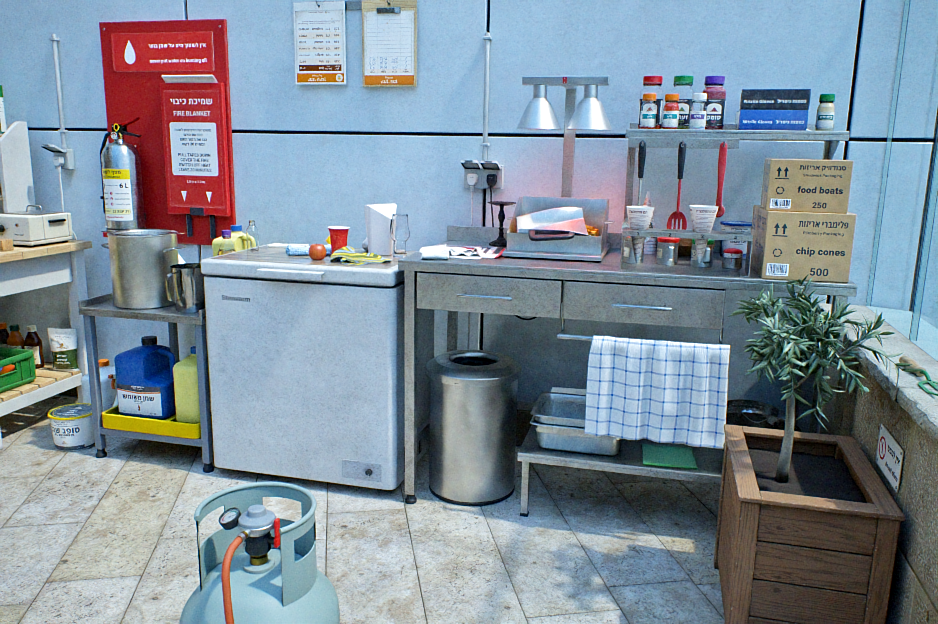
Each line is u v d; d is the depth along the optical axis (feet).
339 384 8.800
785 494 5.933
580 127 8.427
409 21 9.774
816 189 7.178
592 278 7.768
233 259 8.915
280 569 4.746
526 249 8.625
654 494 9.241
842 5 8.591
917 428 5.715
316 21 10.085
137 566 7.471
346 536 8.117
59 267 11.107
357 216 10.555
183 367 9.645
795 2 8.701
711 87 8.597
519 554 7.816
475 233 9.964
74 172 11.563
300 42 10.196
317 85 10.326
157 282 9.560
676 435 7.731
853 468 6.463
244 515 4.681
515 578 7.377
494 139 9.870
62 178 11.638
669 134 8.362
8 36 11.382
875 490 6.032
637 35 9.191
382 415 8.740
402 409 8.973
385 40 9.899
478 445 8.689
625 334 9.945
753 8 8.821
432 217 10.287
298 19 10.141
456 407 8.631
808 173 7.172
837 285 7.200
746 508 5.906
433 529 8.296
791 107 8.103
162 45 10.709
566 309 7.913
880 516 5.648
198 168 10.868
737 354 9.638
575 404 9.070
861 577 5.809
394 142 10.213
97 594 6.996
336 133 10.461
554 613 6.830
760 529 5.931
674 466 8.091
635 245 7.820
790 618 6.012
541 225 8.897
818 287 7.246
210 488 9.194
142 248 9.394
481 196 10.062
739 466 6.449
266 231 10.951
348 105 10.272
